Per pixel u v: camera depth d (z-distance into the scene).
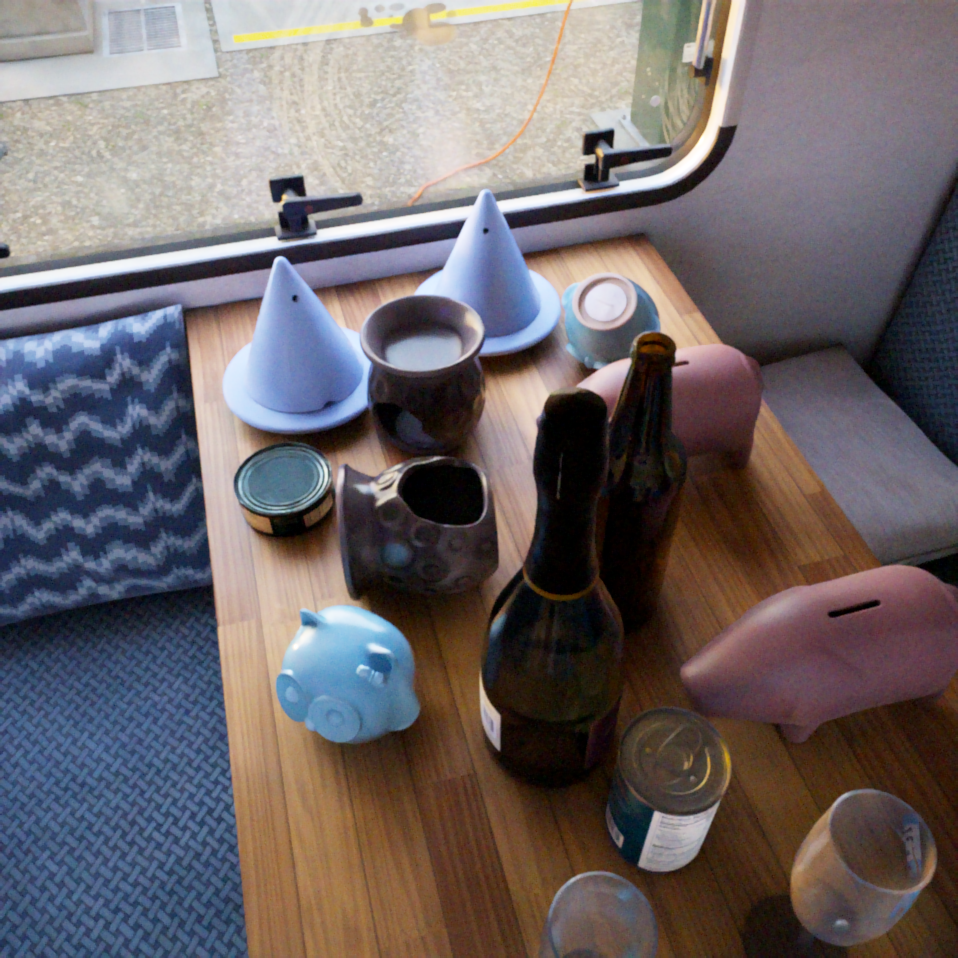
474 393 0.819
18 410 0.939
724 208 1.124
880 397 1.213
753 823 0.628
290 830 0.628
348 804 0.639
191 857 0.890
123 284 0.975
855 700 0.614
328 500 0.803
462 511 0.781
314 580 0.768
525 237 1.075
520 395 0.919
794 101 1.043
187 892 0.868
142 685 1.020
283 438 0.881
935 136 1.134
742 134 1.055
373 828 0.628
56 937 0.845
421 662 0.714
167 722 0.988
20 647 1.054
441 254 1.060
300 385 0.854
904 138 1.123
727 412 0.775
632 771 0.550
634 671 0.707
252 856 0.617
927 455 1.126
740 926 0.585
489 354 0.929
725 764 0.553
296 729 0.678
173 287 0.998
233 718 0.684
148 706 1.002
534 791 0.644
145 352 0.965
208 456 0.866
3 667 1.037
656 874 0.606
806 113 1.059
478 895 0.598
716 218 1.131
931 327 1.237
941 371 1.235
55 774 0.951
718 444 0.801
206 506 0.824
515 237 1.071
